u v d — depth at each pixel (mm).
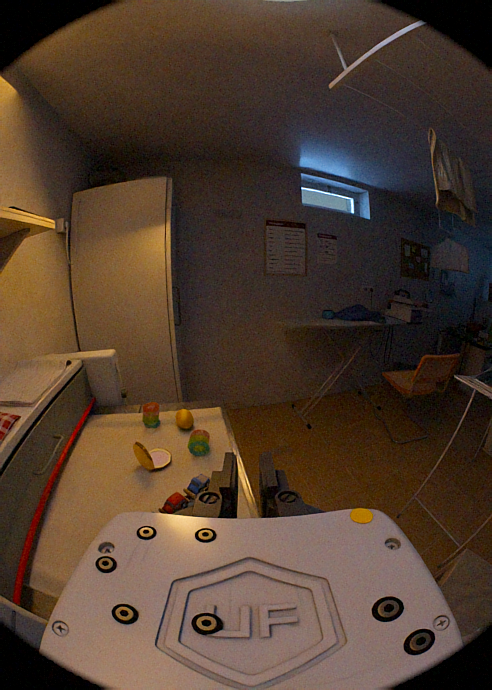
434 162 492
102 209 1014
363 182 1797
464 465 1182
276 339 2175
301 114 869
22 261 625
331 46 281
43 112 346
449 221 2158
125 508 391
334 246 2024
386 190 1855
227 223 1769
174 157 1423
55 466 411
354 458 1564
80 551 252
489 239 2104
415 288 2408
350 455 1601
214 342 2051
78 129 681
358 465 1487
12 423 322
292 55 384
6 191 393
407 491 1153
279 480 116
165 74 472
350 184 1857
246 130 1098
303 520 61
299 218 1878
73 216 973
